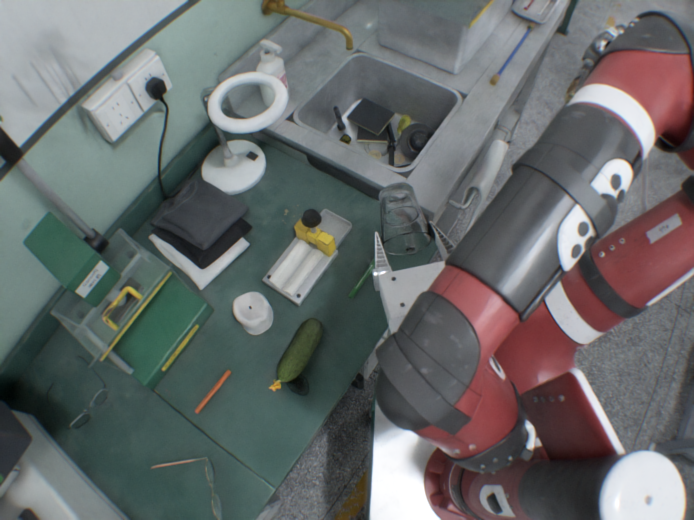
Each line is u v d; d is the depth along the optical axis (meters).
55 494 0.617
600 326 0.493
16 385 0.866
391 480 0.835
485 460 0.378
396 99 1.272
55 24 0.592
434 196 0.982
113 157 0.871
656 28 0.325
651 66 0.319
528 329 0.549
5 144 0.474
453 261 0.343
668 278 0.424
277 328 0.914
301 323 0.917
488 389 0.355
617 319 0.482
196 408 0.837
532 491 0.430
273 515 1.435
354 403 1.607
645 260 0.431
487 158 1.079
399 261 0.971
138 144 0.916
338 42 1.233
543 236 0.311
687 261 0.403
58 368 0.885
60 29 0.606
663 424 1.484
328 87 1.175
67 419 0.834
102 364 0.888
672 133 0.362
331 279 0.958
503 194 0.344
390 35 1.165
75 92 0.703
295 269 0.950
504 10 1.235
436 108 1.210
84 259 0.663
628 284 0.449
